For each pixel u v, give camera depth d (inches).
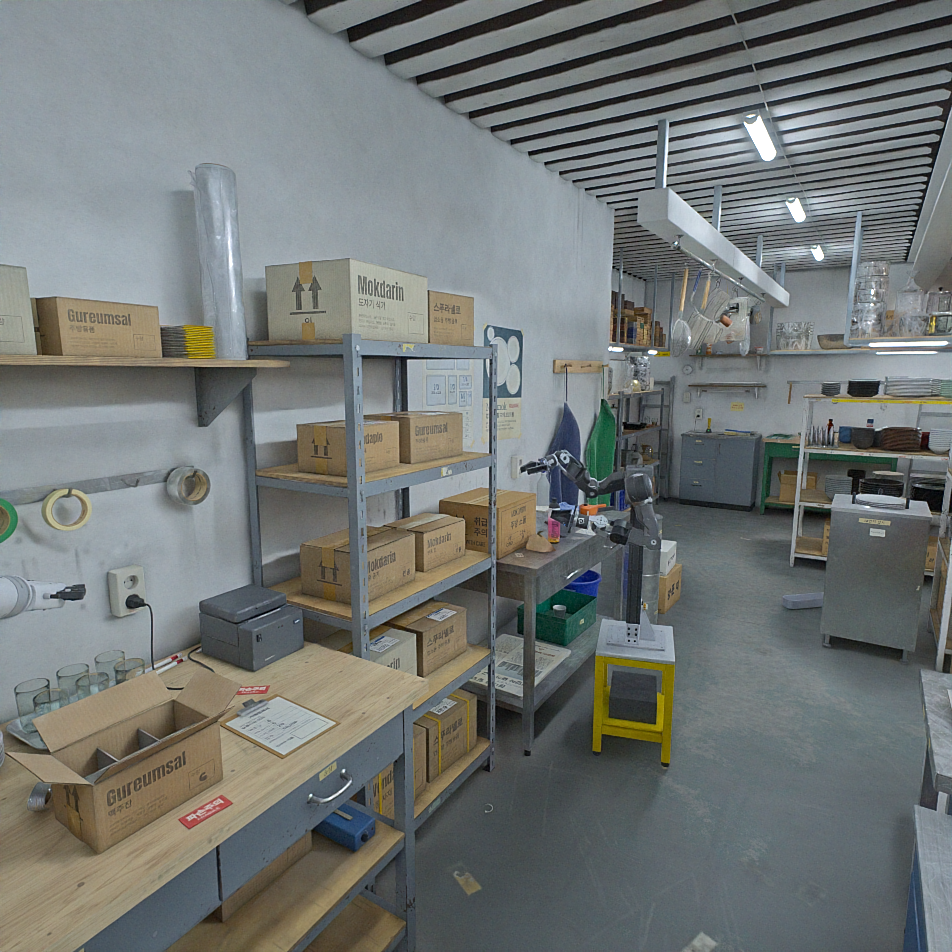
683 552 225.84
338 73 86.22
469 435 122.58
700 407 309.93
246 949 54.13
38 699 61.24
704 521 272.28
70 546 62.33
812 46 88.00
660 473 324.93
